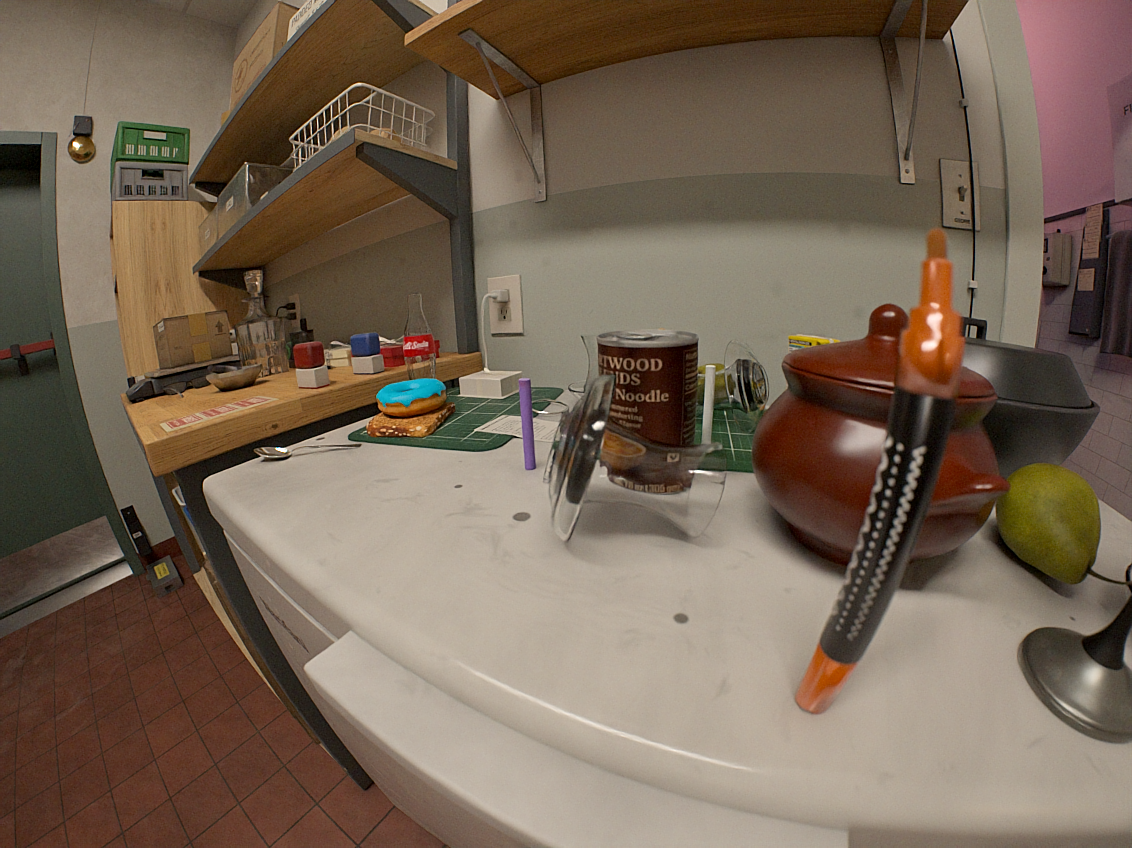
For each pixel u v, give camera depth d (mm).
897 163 381
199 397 569
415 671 148
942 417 63
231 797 483
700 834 77
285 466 356
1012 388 165
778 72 419
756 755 89
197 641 920
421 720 127
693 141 528
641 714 113
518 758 112
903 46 301
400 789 373
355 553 215
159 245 935
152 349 985
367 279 989
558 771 107
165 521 1328
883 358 146
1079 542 87
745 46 425
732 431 396
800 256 508
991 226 329
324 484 314
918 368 65
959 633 105
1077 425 134
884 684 98
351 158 552
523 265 751
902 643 113
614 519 249
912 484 69
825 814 68
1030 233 288
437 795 268
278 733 686
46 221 692
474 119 698
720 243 565
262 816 466
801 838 67
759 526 223
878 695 95
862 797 65
